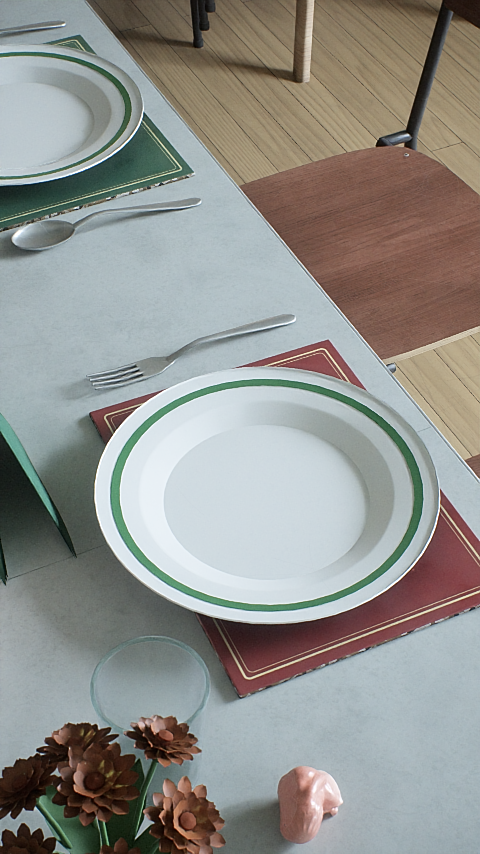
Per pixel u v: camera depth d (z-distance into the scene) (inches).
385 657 37.48
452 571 39.34
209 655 37.51
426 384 87.46
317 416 43.04
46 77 57.35
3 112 55.76
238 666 37.02
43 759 27.57
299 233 69.77
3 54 57.89
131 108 54.97
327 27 119.18
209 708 36.31
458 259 68.27
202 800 26.15
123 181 52.82
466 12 70.13
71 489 41.81
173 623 38.26
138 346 46.42
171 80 113.05
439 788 34.67
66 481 42.04
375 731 35.83
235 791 34.60
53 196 52.12
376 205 71.46
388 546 39.09
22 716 36.13
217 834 26.08
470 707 36.36
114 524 39.52
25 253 49.97
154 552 38.92
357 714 36.20
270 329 47.05
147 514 40.12
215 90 111.99
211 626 37.95
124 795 25.36
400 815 34.14
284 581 38.65
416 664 37.32
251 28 119.03
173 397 43.22
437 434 43.50
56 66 57.47
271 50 116.45
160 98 57.34
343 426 42.68
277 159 105.10
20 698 36.52
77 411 44.20
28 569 39.61
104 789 25.55
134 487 40.71
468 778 34.88
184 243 50.42
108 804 25.33
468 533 40.35
